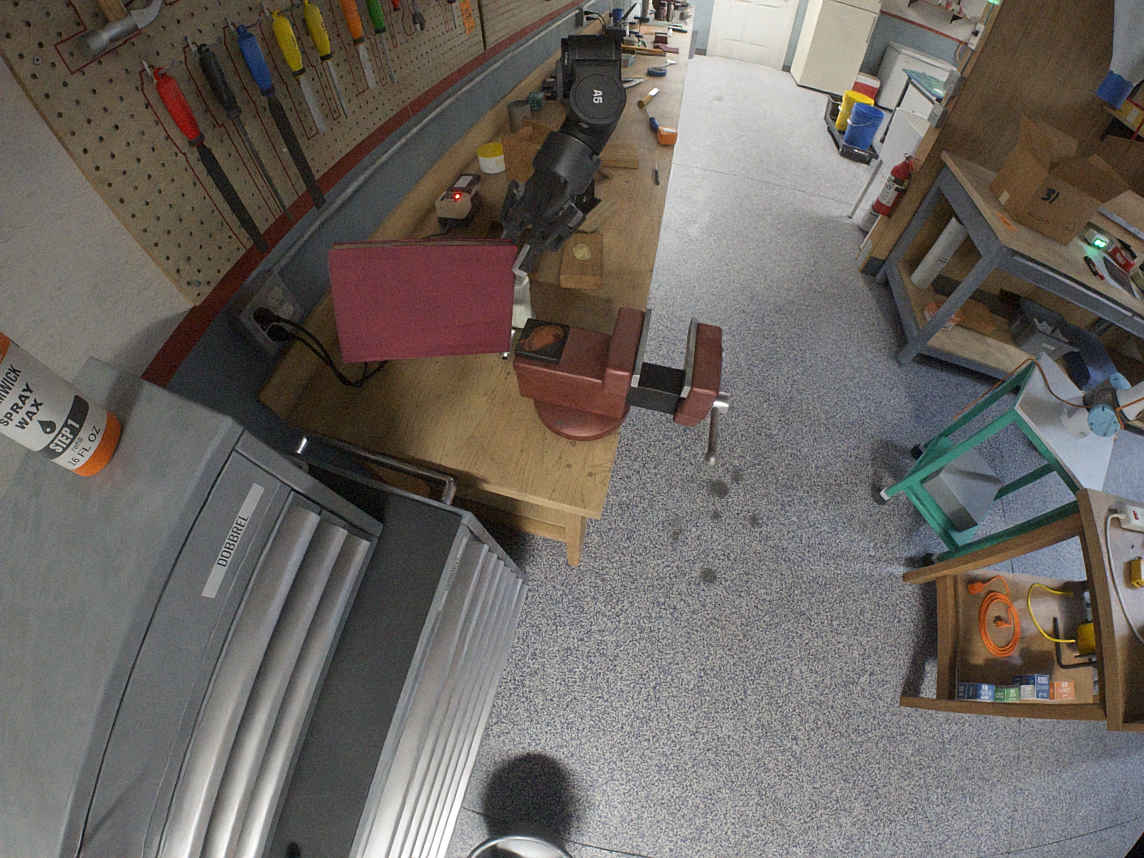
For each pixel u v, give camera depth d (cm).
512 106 127.9
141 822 16.6
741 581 135.7
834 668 115.9
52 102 21.0
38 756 12.5
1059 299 165.6
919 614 120.9
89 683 16.4
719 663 121.6
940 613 107.1
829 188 272.0
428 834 56.7
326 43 51.2
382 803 38.9
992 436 157.1
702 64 442.4
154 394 29.4
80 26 19.9
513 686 121.1
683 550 143.2
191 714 24.0
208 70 35.6
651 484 157.1
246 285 59.1
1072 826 58.4
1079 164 78.1
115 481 24.8
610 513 151.9
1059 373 84.6
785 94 390.9
